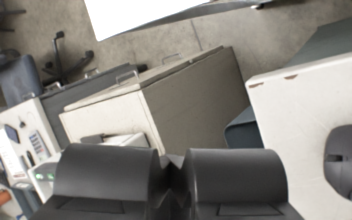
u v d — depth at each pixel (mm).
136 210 51
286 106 373
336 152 313
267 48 1271
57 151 1121
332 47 519
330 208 386
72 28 1907
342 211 376
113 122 944
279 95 374
